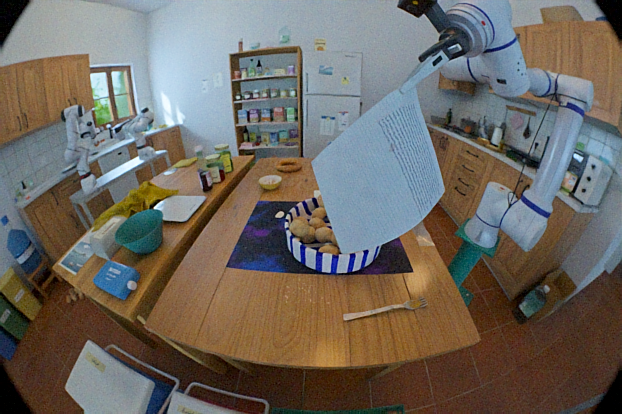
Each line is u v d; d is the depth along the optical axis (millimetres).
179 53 1995
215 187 808
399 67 2118
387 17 1730
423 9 185
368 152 301
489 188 669
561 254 643
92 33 807
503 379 488
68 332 521
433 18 190
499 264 1072
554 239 598
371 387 670
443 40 194
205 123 2648
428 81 2167
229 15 1751
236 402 587
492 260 1159
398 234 326
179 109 2498
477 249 770
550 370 349
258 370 751
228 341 297
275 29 1915
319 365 270
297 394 655
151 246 436
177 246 493
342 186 360
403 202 307
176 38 1847
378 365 271
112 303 285
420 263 469
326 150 377
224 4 1640
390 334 313
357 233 363
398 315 348
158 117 2542
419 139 282
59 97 679
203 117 2594
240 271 452
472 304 988
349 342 307
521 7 540
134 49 1616
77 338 531
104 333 670
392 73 2178
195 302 361
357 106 1855
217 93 2400
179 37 1846
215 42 1968
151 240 425
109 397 238
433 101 2317
